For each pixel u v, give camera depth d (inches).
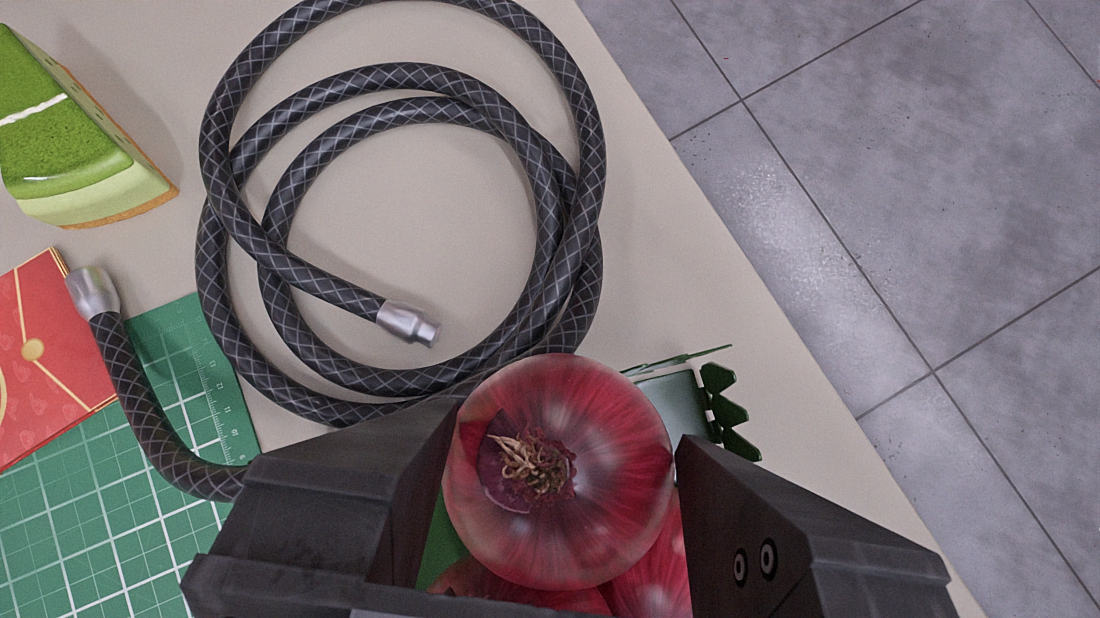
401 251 13.07
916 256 43.84
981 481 40.88
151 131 13.64
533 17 13.52
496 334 12.19
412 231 13.16
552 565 7.25
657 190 13.29
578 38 14.00
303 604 3.47
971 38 47.08
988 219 44.32
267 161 13.49
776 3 47.78
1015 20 47.35
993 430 41.50
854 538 4.44
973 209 44.48
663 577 9.06
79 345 12.43
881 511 12.00
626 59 46.96
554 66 13.34
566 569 7.28
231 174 12.52
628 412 7.63
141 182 12.34
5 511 12.02
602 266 12.17
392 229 13.17
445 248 13.08
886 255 43.87
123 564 11.81
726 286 12.88
